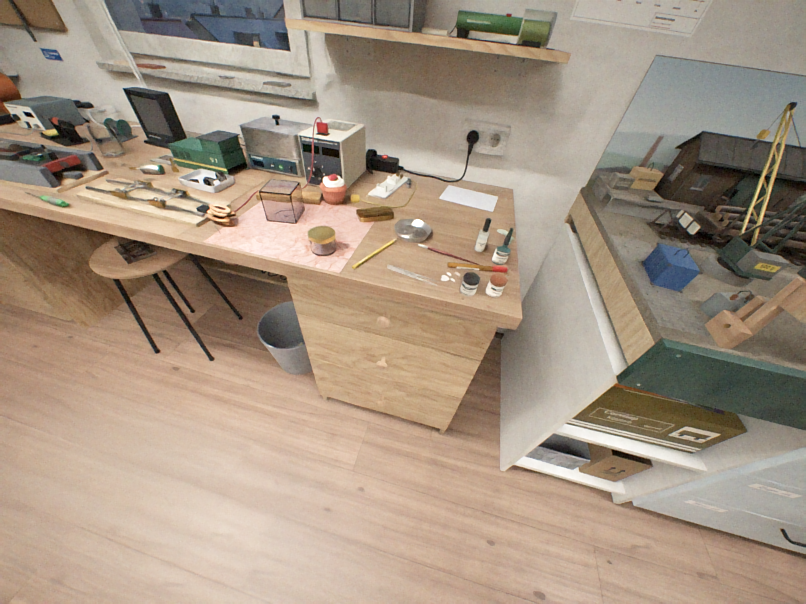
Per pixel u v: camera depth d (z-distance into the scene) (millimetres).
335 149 786
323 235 615
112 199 716
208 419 1130
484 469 1087
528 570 889
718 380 489
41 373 1202
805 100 698
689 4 646
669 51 704
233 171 924
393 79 886
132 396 1168
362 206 826
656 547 957
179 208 697
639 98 774
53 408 1107
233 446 1069
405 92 902
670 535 984
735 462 690
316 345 895
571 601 846
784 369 452
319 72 922
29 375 1191
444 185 988
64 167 763
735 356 463
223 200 783
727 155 723
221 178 841
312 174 839
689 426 693
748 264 566
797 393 466
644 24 684
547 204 1030
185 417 1129
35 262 1147
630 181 821
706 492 781
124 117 1174
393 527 938
